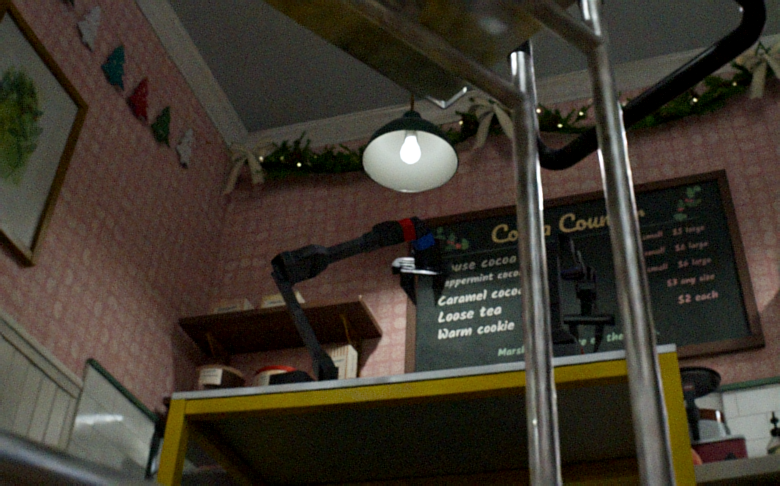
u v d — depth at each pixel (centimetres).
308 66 359.4
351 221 349.2
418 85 112.2
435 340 303.6
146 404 285.1
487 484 198.2
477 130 355.0
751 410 259.3
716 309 283.8
